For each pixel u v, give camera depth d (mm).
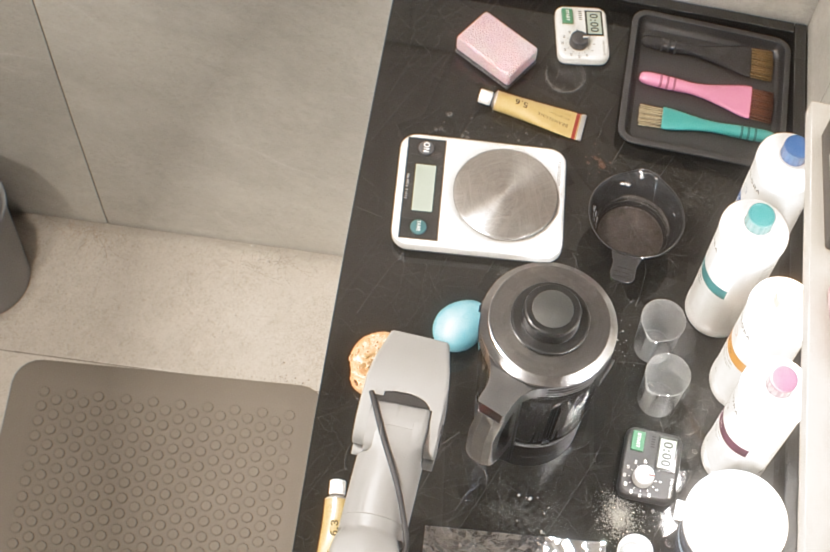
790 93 1937
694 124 1874
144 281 2567
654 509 1661
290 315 2609
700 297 1709
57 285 2524
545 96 1856
